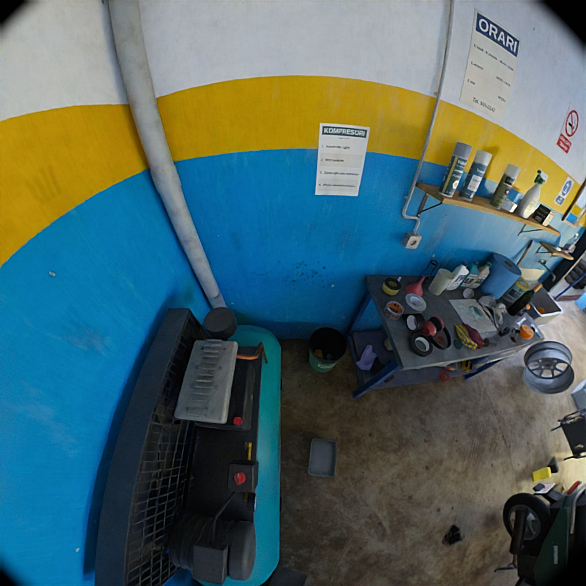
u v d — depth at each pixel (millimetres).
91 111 294
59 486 193
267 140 618
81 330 378
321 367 1466
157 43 302
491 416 1108
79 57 167
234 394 710
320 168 698
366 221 882
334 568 594
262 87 473
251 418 763
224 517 491
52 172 250
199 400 506
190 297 1030
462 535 548
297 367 1628
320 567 608
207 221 882
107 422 411
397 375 1348
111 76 299
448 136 530
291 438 1231
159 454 485
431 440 1105
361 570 559
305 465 1097
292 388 1499
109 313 483
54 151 237
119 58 258
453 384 1386
